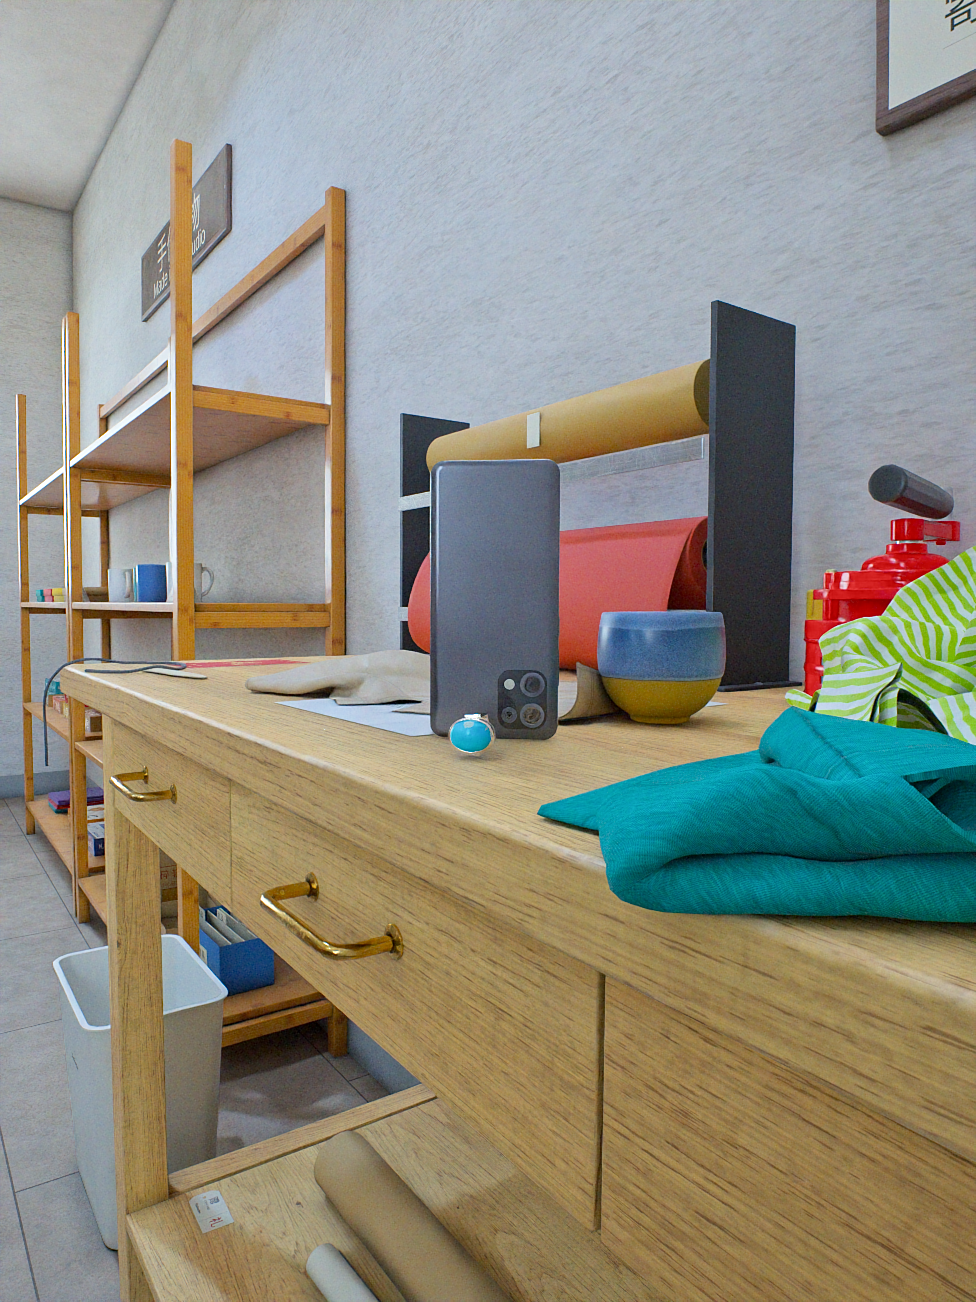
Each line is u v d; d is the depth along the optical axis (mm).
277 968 1907
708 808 216
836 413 847
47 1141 1492
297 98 1906
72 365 2443
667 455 820
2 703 4119
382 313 1605
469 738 431
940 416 763
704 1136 291
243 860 668
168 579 2010
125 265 3277
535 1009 367
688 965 233
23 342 4096
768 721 586
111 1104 1208
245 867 665
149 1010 1090
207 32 2420
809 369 871
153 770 891
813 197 860
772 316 905
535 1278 984
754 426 813
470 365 1370
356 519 1713
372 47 1613
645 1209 315
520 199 1253
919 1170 228
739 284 939
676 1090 301
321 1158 1109
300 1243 1037
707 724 570
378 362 1622
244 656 2269
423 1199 1119
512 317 1277
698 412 832
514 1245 1037
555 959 355
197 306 2537
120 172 3325
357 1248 1030
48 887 2847
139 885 1076
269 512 2097
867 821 207
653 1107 310
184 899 1592
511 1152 384
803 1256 259
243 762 523
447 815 333
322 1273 948
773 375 827
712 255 968
